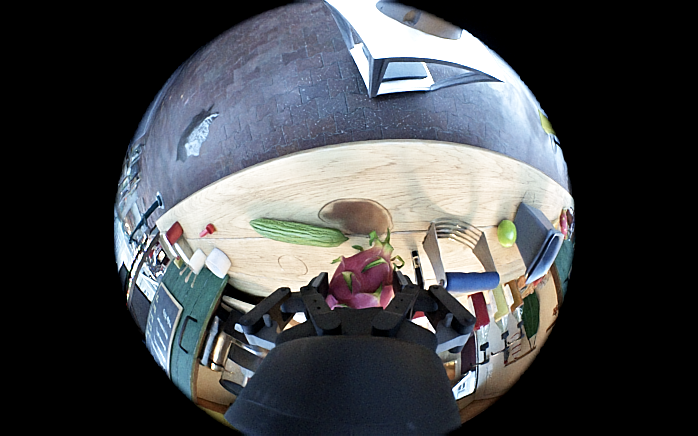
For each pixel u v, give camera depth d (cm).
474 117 69.1
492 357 79.4
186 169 124.5
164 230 46.8
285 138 105.7
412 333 6.4
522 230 17.2
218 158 117.1
